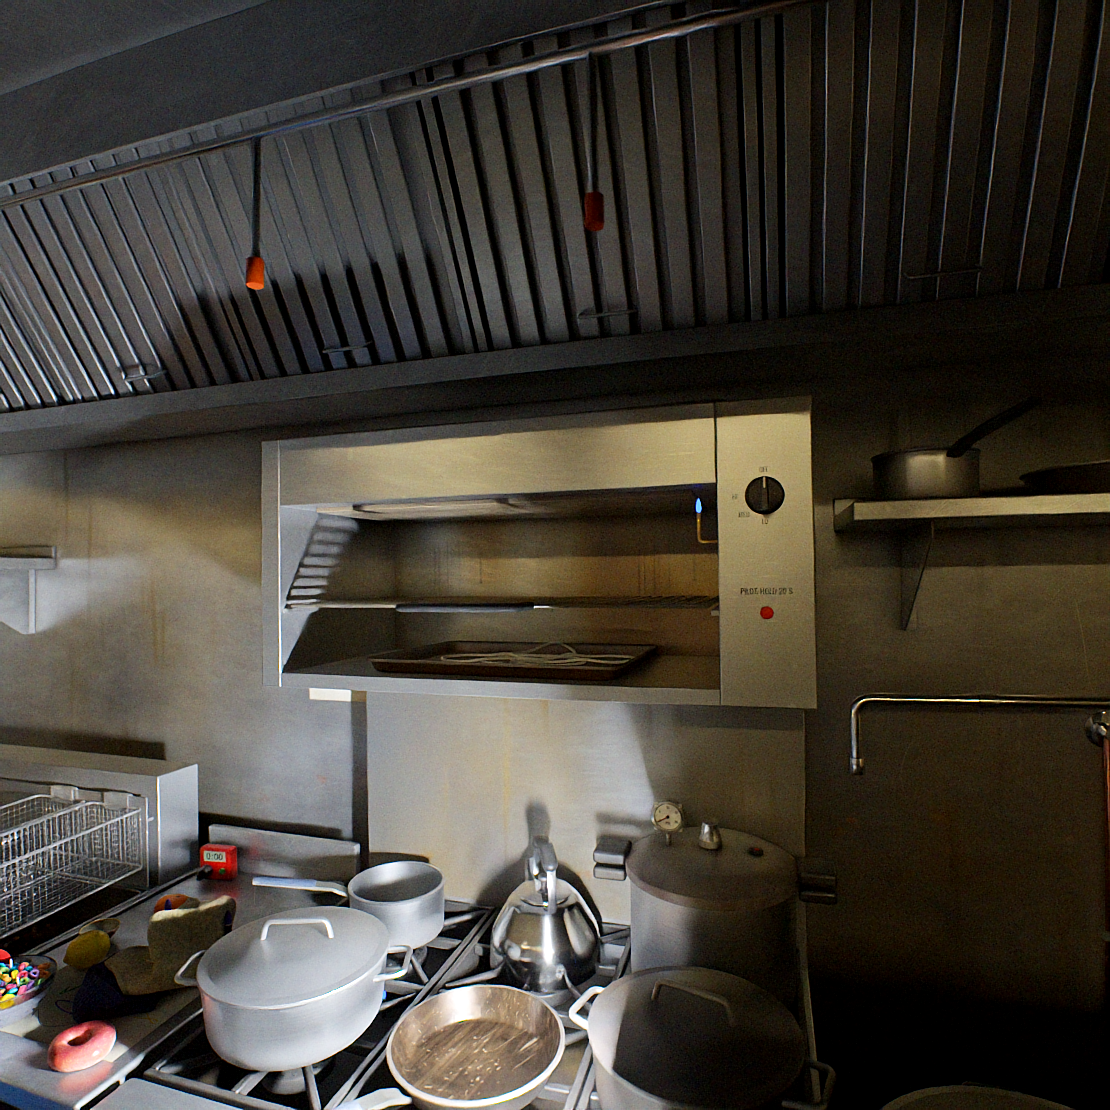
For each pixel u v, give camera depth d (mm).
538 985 1098
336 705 1645
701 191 1084
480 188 1165
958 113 952
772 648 936
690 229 1138
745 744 1260
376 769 1491
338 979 938
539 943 1113
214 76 1170
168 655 1804
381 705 1490
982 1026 1224
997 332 1079
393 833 1476
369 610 1451
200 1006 1072
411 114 1121
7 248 1453
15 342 1590
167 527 1813
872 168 1012
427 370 1341
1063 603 1199
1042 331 1074
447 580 1513
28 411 1675
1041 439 1214
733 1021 812
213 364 1490
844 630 1309
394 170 1178
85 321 1509
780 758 1241
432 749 1451
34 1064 934
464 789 1428
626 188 1109
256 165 864
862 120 1000
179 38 1196
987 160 990
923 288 1102
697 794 1285
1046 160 956
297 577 1227
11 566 1814
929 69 933
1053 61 895
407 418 1600
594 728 1347
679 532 1363
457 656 1359
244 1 1137
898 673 1279
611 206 1128
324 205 1244
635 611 1387
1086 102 926
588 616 1416
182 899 1345
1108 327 1056
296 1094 1014
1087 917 1178
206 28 1178
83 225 1379
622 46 723
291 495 1176
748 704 944
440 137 1132
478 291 1276
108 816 1533
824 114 993
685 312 1194
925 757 1262
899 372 1287
